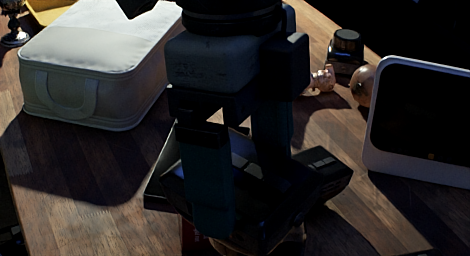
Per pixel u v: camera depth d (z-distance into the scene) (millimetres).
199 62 385
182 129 403
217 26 389
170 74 400
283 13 398
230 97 387
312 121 1105
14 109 1097
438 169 958
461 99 902
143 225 867
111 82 1008
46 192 914
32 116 1081
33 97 1058
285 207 443
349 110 1140
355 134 1076
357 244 852
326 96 1178
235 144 490
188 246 826
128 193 923
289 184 456
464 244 854
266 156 479
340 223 887
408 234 870
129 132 1053
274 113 485
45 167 963
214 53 378
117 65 1012
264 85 410
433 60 3255
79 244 829
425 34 3528
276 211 440
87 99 1024
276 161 474
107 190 926
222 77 382
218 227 431
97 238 841
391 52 3302
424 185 965
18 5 1263
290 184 456
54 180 938
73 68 1011
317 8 3743
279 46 396
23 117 1077
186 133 403
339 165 886
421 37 3489
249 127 1081
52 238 834
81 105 1040
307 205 465
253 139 500
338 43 1233
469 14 2865
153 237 849
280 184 455
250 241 437
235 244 458
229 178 415
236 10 380
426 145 944
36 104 1114
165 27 1143
